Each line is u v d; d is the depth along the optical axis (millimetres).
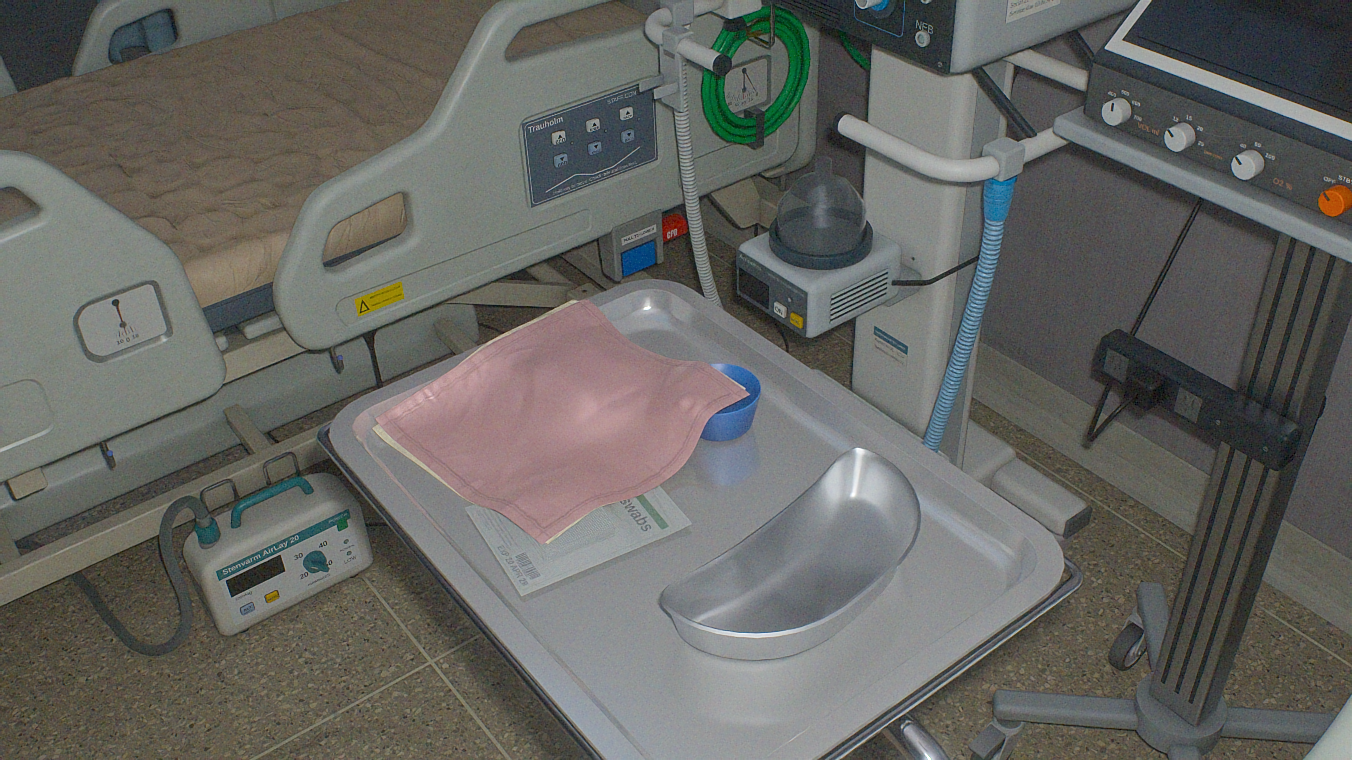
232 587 2033
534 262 2000
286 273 1743
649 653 808
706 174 2141
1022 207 2302
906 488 865
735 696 778
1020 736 1815
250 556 2028
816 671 791
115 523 1995
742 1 1756
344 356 2359
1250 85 1159
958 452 2004
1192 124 1200
